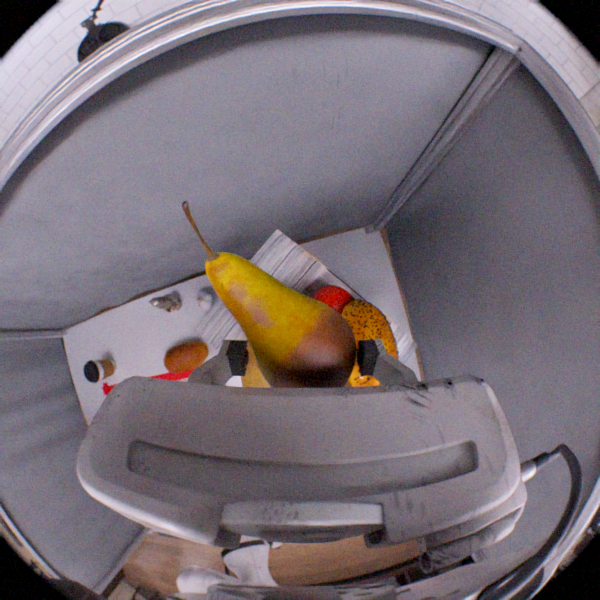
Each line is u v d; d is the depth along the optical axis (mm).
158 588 1184
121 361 614
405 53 119
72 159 124
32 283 270
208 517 54
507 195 193
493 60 94
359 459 77
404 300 1364
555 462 138
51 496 279
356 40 109
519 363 231
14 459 221
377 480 70
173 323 617
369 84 161
